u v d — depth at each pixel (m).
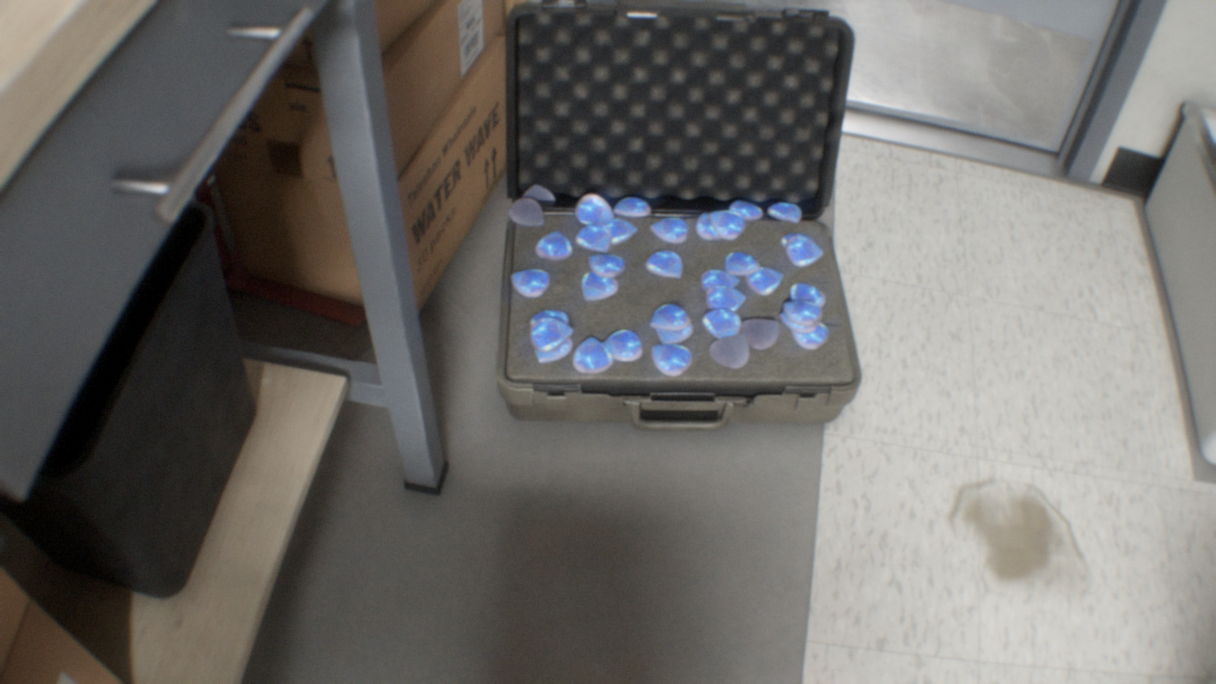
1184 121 1.486
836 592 1.171
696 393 1.254
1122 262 1.563
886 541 1.217
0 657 0.592
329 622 1.111
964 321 1.452
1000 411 1.351
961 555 1.207
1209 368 1.327
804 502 1.250
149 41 0.411
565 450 1.280
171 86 0.443
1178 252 1.486
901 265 1.515
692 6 1.216
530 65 1.306
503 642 1.113
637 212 1.403
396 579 1.153
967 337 1.432
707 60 1.312
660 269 1.342
